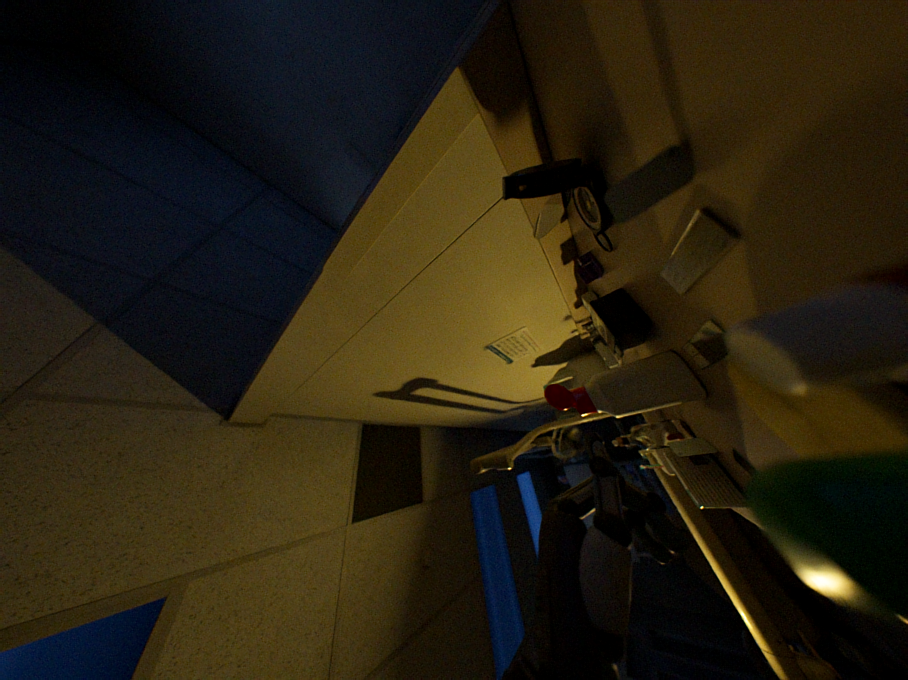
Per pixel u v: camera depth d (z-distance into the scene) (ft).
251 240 4.537
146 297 2.901
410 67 4.321
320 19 3.693
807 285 0.243
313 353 1.732
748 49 0.186
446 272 1.200
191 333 3.112
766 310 0.309
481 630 4.519
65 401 2.093
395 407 3.459
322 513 3.366
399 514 4.342
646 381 0.693
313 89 4.387
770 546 3.782
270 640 2.408
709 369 0.540
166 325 2.938
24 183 2.483
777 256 0.257
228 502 2.658
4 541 1.626
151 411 2.505
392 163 0.732
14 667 1.471
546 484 11.148
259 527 2.766
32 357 2.060
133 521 2.099
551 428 3.991
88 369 2.287
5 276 2.131
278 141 4.994
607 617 0.346
